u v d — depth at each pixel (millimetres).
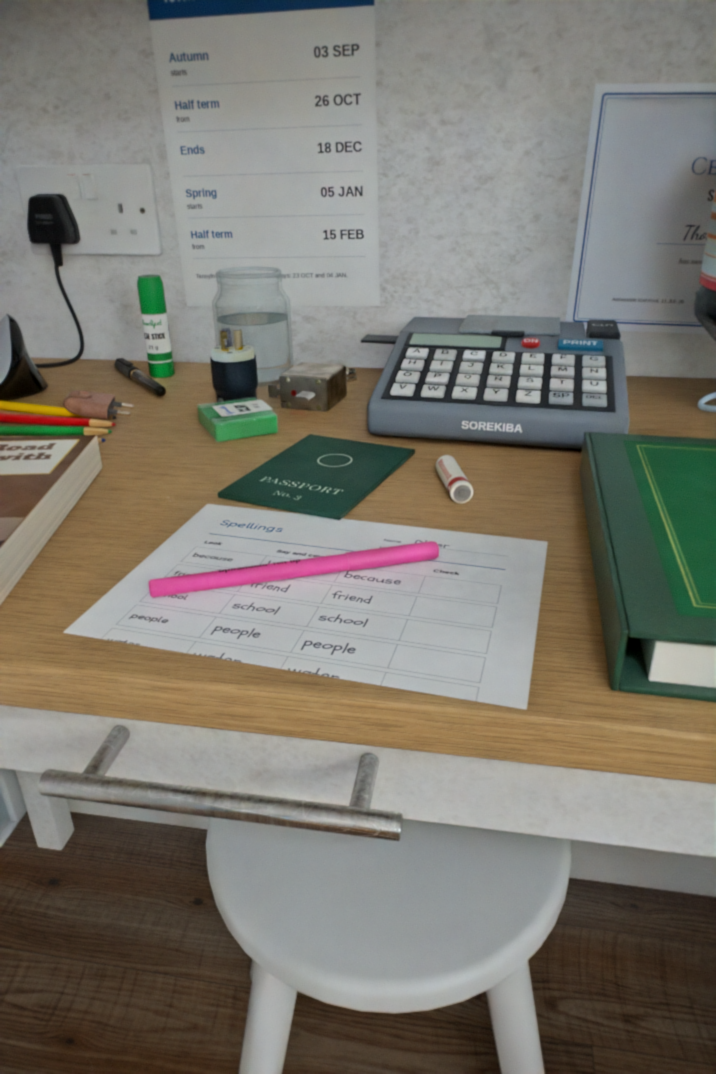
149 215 753
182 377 746
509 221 708
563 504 462
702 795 334
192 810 330
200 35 681
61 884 1064
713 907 1020
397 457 527
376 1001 478
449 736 296
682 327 724
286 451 540
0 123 745
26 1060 855
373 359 790
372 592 370
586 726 283
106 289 804
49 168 748
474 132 680
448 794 359
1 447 493
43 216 749
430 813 367
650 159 665
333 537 424
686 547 345
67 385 723
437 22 647
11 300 828
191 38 683
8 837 1139
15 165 761
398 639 333
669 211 681
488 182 696
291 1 657
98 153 742
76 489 471
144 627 344
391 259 741
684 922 1001
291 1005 556
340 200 724
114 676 313
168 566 395
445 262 734
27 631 342
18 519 392
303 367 658
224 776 379
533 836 580
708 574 323
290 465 515
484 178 695
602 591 346
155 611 356
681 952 963
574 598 363
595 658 319
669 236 690
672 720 283
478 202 705
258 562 398
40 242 762
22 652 327
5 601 366
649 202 681
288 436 582
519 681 305
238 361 622
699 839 346
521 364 589
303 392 633
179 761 380
